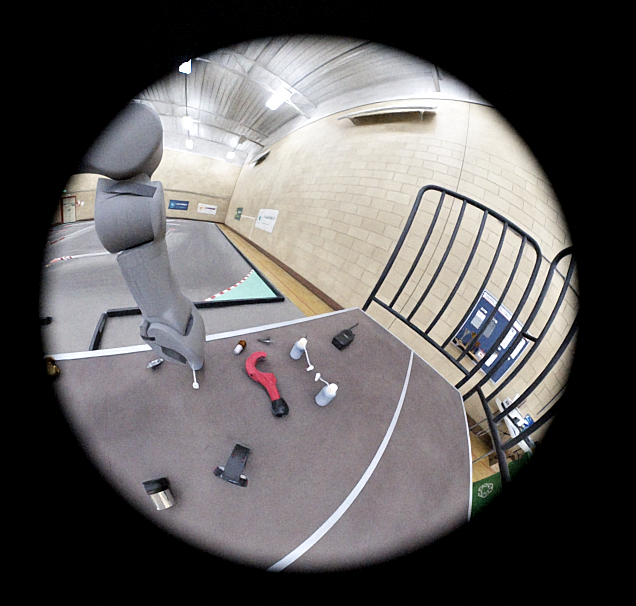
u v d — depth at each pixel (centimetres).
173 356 15.2
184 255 228.0
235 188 850.4
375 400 32.2
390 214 176.6
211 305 143.4
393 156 138.1
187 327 16.9
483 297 92.6
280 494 8.4
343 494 9.4
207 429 13.8
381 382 39.5
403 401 33.5
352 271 241.2
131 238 5.3
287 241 366.7
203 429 13.5
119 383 8.1
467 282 110.3
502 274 67.1
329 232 266.9
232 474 7.0
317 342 47.4
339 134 193.8
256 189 524.6
